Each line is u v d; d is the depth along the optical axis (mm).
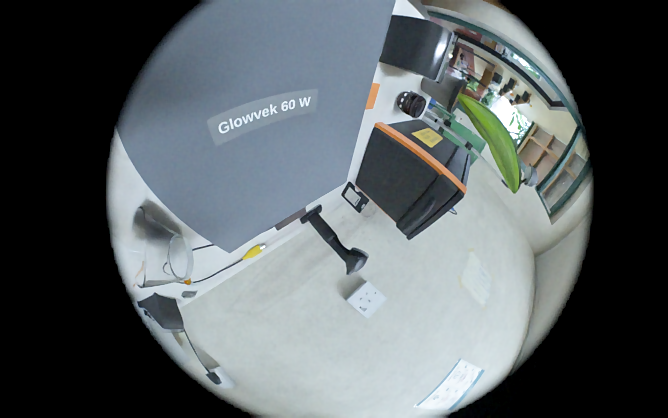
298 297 312
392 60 140
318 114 158
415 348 228
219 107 68
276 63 77
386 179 334
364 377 155
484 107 193
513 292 310
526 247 574
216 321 163
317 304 310
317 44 82
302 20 51
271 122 121
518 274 393
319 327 265
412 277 401
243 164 127
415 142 286
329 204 420
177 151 54
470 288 371
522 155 1587
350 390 111
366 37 98
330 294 337
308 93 125
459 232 552
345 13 59
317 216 352
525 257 495
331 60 107
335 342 240
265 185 174
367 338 259
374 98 202
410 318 306
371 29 89
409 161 264
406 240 488
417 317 308
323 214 440
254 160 136
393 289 370
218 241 152
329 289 346
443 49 89
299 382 112
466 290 367
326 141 205
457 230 557
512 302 264
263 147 135
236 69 56
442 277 406
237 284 276
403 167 282
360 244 452
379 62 160
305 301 309
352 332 269
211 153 88
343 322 287
